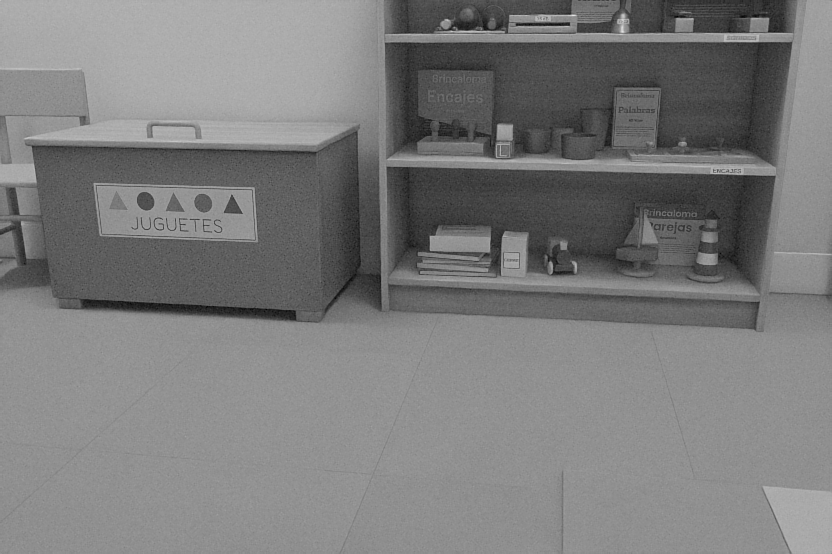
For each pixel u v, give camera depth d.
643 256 2.017
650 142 1.897
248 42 2.232
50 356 1.780
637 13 2.027
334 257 2.043
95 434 1.439
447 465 1.333
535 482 1.282
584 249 2.221
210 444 1.403
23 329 1.939
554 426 1.461
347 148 2.122
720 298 1.895
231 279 1.972
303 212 1.892
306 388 1.618
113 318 2.010
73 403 1.557
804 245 2.144
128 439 1.421
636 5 2.023
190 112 2.317
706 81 2.047
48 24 2.312
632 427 1.456
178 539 1.143
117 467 1.331
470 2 2.085
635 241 2.026
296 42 2.211
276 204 1.898
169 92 2.311
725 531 1.148
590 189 2.171
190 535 1.152
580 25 2.008
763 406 1.534
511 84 2.127
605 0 1.981
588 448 1.384
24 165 2.345
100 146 1.914
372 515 1.198
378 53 1.863
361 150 2.267
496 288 1.978
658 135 2.103
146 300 2.027
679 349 1.804
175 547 1.126
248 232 1.929
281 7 2.190
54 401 1.566
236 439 1.419
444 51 2.131
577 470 1.316
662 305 1.943
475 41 1.820
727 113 2.060
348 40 2.186
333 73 2.218
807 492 1.242
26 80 2.273
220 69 2.267
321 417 1.498
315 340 1.864
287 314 2.033
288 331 1.920
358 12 2.161
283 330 1.926
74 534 1.156
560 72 2.098
